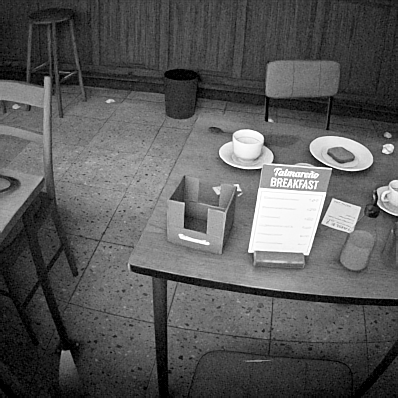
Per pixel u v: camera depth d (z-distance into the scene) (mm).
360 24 2856
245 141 1125
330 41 2963
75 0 3126
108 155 2519
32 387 1102
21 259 1678
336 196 977
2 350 1218
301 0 2860
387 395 1105
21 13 3242
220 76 3243
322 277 738
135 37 3203
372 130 3040
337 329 1437
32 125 2812
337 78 1782
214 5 2989
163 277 750
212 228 764
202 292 1618
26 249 1740
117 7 3108
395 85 3017
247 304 1567
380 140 1255
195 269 751
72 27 2889
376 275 736
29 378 1135
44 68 3274
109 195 2164
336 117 3206
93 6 3122
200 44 3149
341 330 1431
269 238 762
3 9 3245
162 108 3162
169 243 810
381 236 843
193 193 853
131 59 3295
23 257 1691
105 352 1310
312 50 3013
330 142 1196
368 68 3001
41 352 1257
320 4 2839
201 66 3230
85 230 1903
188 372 1265
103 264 1718
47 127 1284
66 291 1554
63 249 1503
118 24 3173
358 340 1375
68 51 3346
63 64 3398
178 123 2953
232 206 801
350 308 1533
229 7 2978
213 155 1121
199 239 786
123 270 1697
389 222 886
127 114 3040
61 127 2808
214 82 3264
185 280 742
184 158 1100
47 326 1376
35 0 3161
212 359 873
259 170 1067
